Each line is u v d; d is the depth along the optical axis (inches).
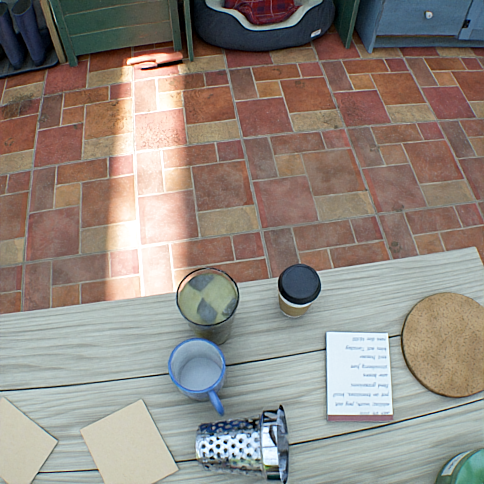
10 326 30.68
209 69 85.99
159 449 27.08
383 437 27.80
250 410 28.59
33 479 25.80
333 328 31.28
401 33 84.92
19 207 70.66
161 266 66.30
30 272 65.31
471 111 82.90
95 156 75.62
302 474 26.72
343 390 28.92
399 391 29.23
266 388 29.28
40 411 27.98
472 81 87.18
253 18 84.44
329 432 27.98
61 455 26.71
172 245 67.94
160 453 26.96
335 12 91.27
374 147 77.57
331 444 27.61
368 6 84.52
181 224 69.64
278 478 23.33
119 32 82.31
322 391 29.23
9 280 64.59
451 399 28.92
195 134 78.05
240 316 31.58
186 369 29.52
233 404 28.75
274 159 75.83
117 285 64.75
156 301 31.95
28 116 80.20
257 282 32.79
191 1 94.24
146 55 88.00
